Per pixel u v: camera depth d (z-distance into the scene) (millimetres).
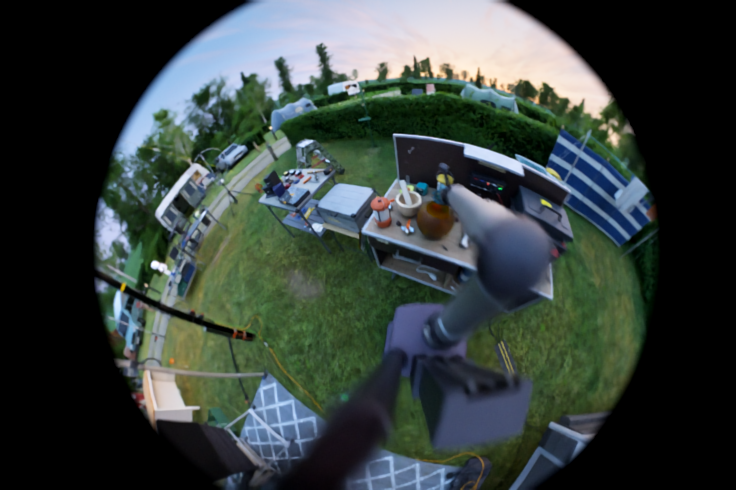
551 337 796
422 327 520
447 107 1786
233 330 1066
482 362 939
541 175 444
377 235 808
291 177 1409
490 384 126
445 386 155
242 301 1593
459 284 1037
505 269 113
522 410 79
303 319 1386
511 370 806
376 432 54
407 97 1930
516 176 551
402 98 1949
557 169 1166
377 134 2869
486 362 929
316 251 1768
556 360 652
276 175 1162
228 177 5500
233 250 2130
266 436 663
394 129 2609
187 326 1486
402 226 784
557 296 968
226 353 1223
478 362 938
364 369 1086
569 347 632
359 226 1145
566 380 464
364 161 2632
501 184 615
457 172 748
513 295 113
